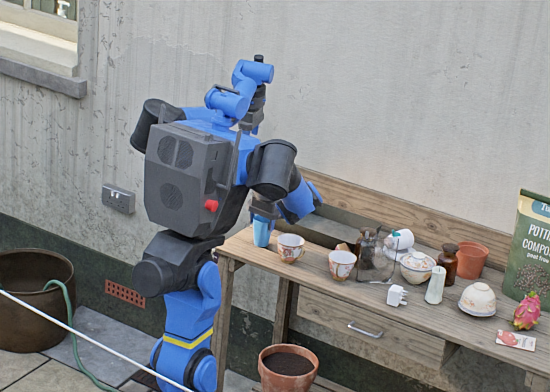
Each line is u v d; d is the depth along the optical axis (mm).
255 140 3118
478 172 3617
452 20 3497
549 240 3365
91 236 4664
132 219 4507
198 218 3001
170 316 3302
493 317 3377
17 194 4824
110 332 4648
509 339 3255
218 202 3060
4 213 4908
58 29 4595
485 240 3655
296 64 3856
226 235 4271
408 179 3765
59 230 4756
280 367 3928
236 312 4364
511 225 3615
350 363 4144
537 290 3430
